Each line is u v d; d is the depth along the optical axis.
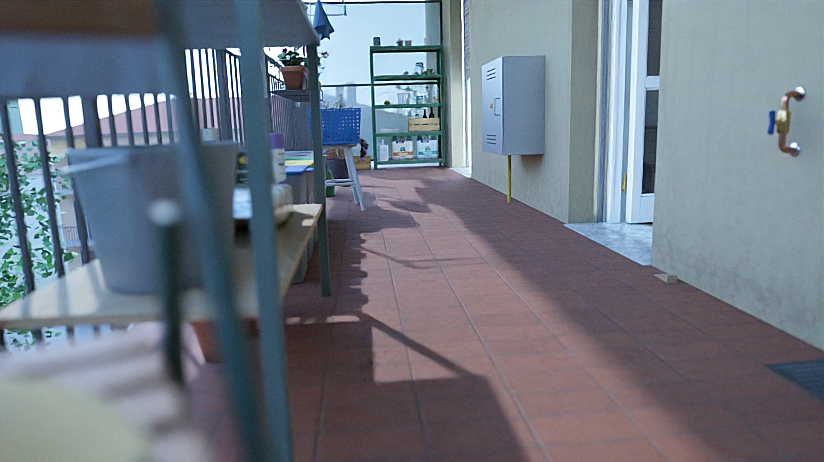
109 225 0.854
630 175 2.962
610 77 2.930
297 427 1.085
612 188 2.995
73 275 1.018
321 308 1.790
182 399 0.371
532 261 2.299
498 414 1.111
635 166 2.934
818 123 1.330
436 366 1.340
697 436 1.006
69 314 0.798
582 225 3.004
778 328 1.495
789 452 0.943
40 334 1.031
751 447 0.963
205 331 1.356
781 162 1.461
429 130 7.278
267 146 0.756
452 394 1.200
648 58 4.086
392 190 4.852
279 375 0.811
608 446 0.987
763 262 1.548
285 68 3.589
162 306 0.335
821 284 1.344
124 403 0.266
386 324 1.631
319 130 1.805
